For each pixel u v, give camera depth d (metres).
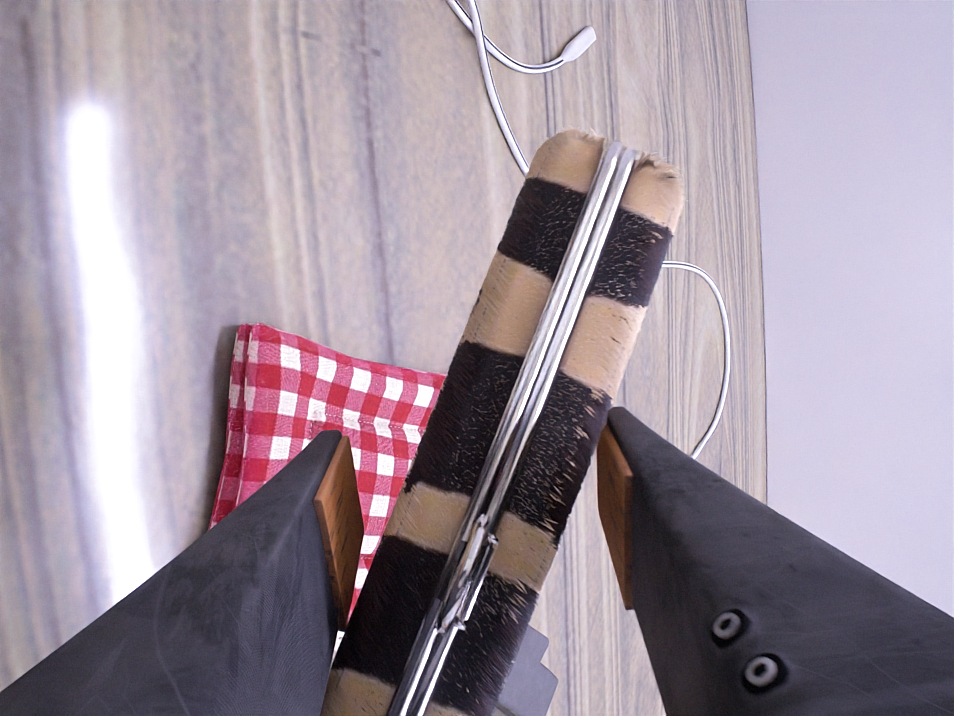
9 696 0.057
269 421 0.289
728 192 0.659
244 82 0.303
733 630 0.059
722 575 0.067
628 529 0.094
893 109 0.619
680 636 0.071
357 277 0.349
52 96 0.247
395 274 0.367
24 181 0.241
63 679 0.059
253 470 0.286
